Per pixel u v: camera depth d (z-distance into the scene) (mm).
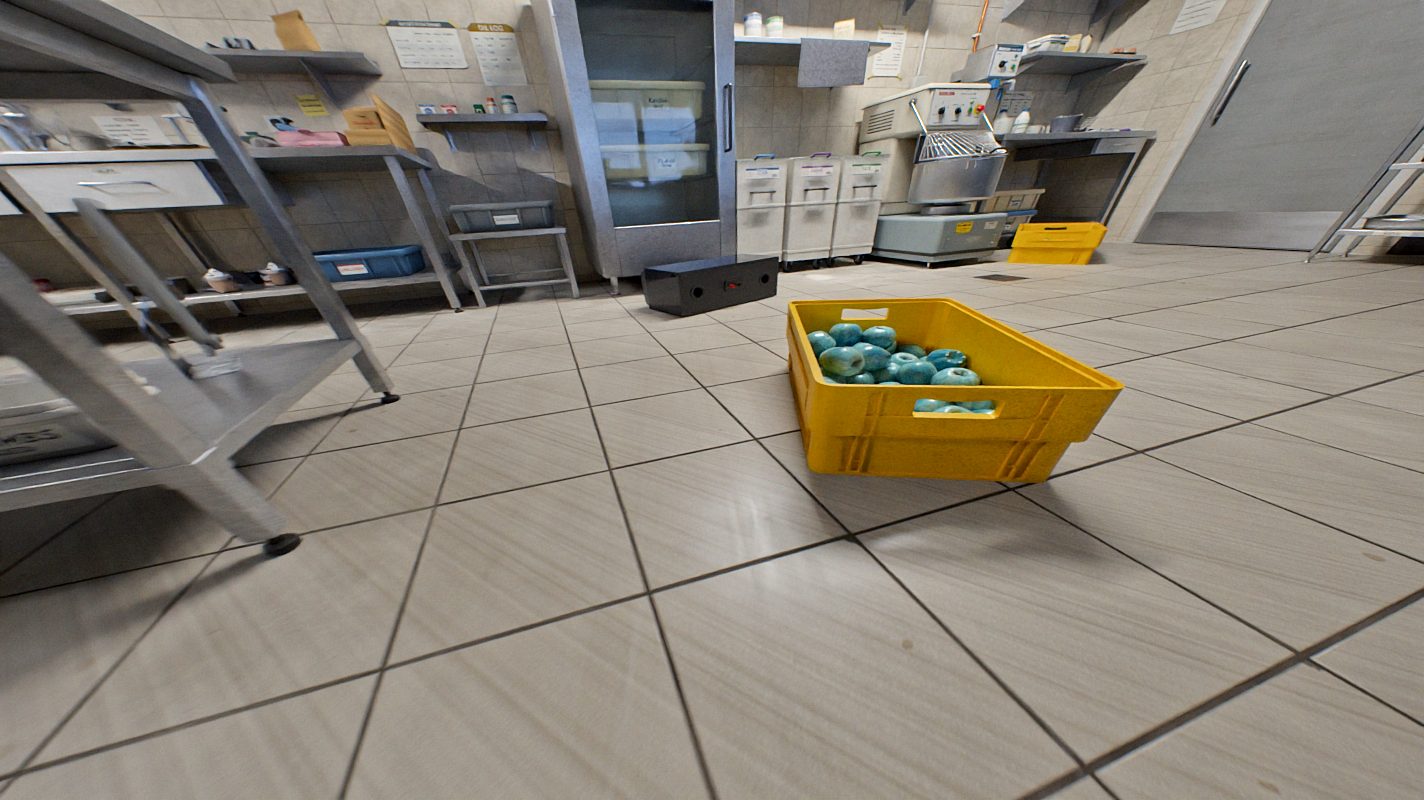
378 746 386
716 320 1713
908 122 2396
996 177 2301
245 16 1773
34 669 474
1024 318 1502
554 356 1396
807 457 767
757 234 2456
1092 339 1267
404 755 378
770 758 362
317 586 561
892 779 345
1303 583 486
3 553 654
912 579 520
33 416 486
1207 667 409
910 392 590
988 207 2875
